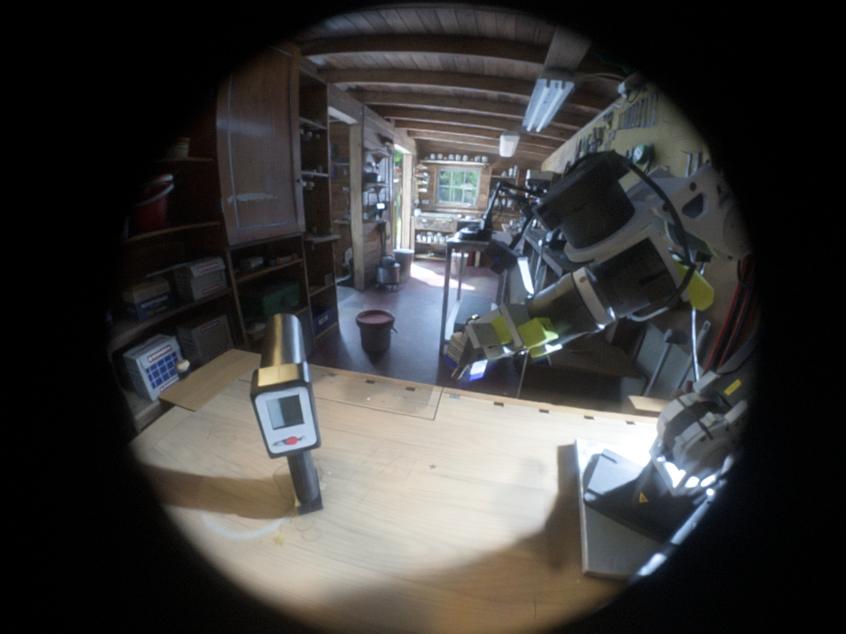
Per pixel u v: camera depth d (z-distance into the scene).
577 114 2.629
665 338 0.826
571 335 0.265
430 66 2.119
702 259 0.229
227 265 1.365
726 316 0.751
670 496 0.309
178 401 0.524
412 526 0.356
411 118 3.506
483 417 0.560
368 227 3.719
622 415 0.579
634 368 1.321
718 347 0.792
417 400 0.595
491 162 5.332
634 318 0.251
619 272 0.224
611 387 1.665
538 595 0.279
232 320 1.502
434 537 0.344
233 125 1.189
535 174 3.592
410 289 4.049
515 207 5.573
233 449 0.439
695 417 0.283
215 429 0.473
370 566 0.305
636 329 1.514
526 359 1.729
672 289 0.200
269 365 0.320
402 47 1.657
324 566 0.298
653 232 0.192
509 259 0.281
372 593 0.277
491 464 0.457
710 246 0.195
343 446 0.472
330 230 2.199
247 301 1.716
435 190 5.817
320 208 2.228
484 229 2.094
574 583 0.288
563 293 0.256
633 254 0.218
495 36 1.500
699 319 0.920
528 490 0.413
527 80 2.098
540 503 0.393
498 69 1.994
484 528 0.357
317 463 0.435
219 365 0.657
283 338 0.377
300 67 1.532
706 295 0.209
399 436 0.502
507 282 2.040
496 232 2.721
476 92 2.582
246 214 1.402
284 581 0.274
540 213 0.220
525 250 2.643
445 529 0.354
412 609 0.265
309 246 1.957
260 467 0.415
